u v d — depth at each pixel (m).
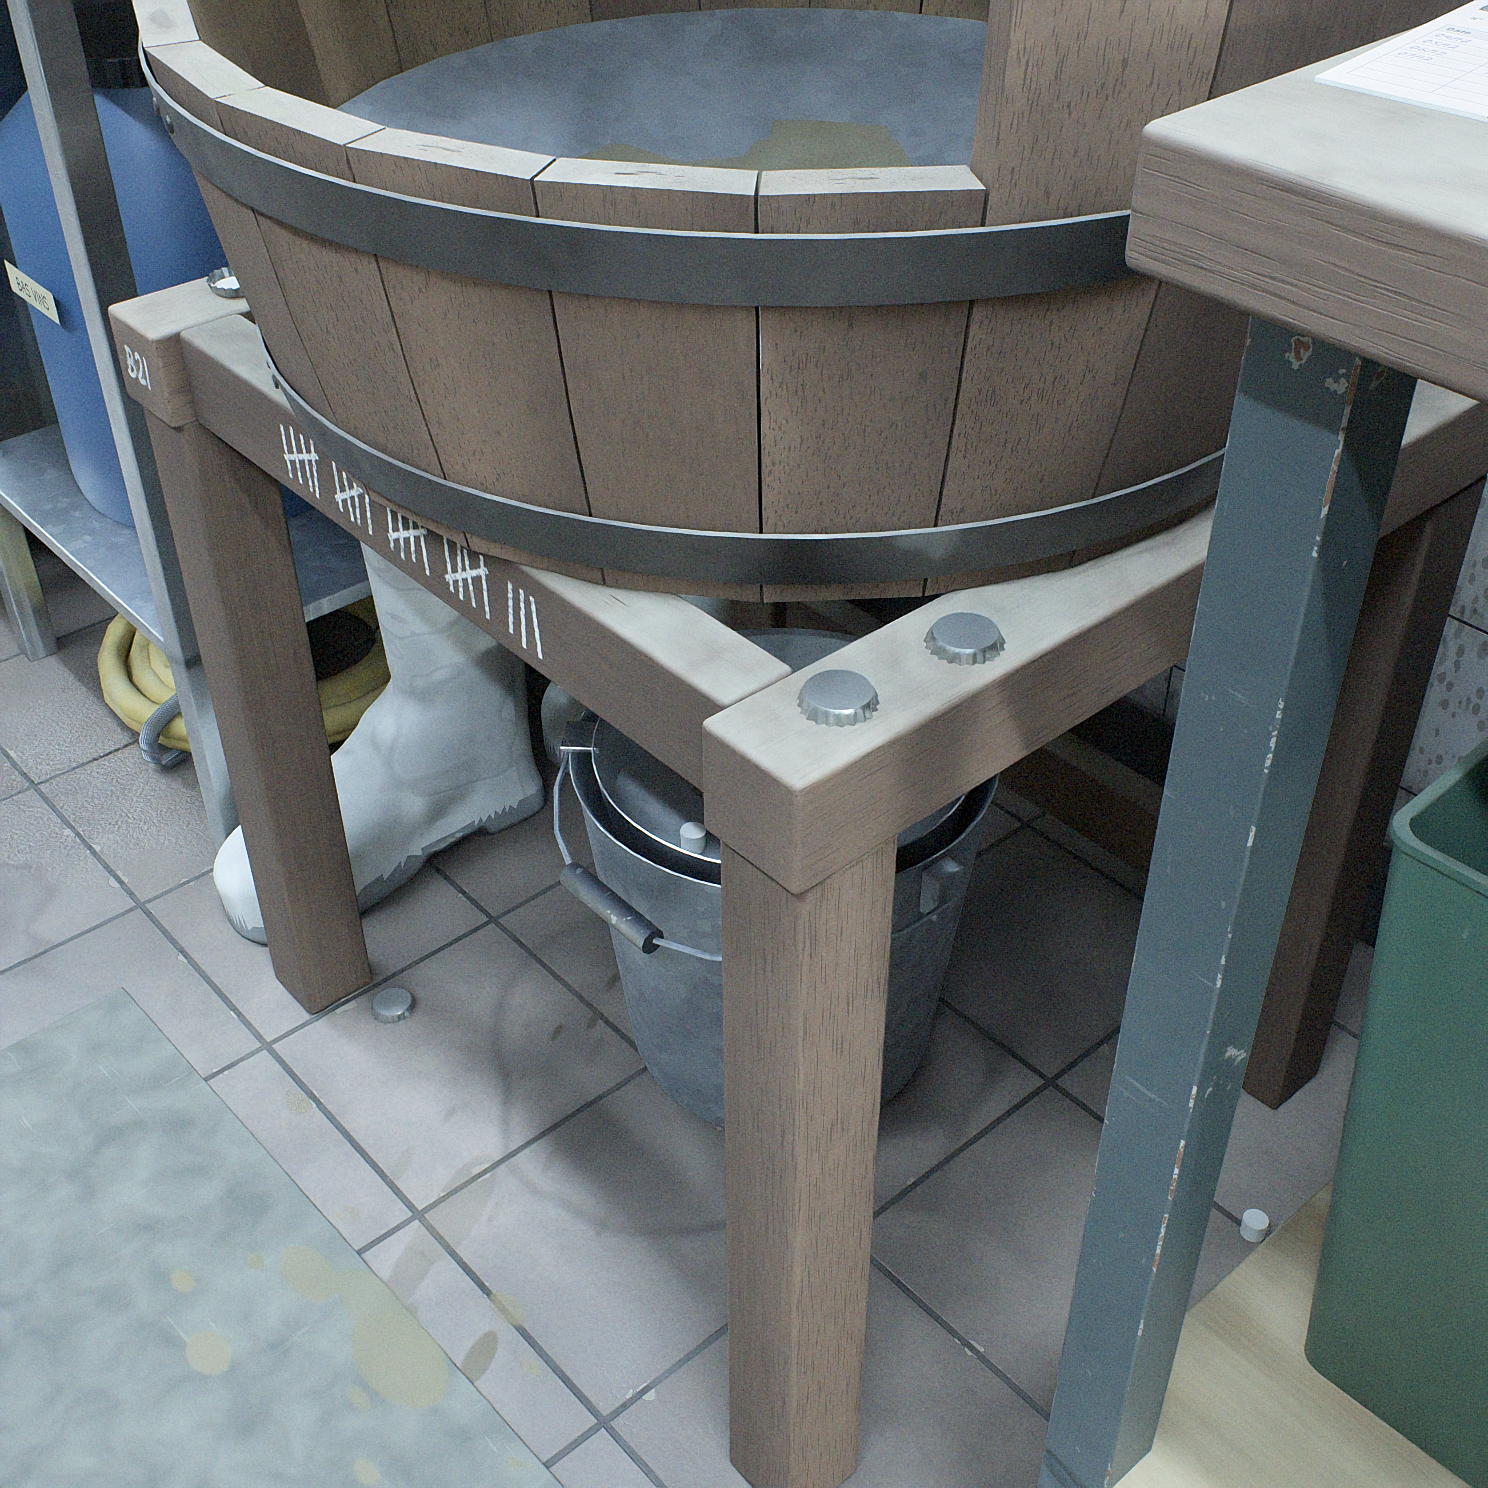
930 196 0.635
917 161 1.044
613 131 1.056
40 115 1.119
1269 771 0.555
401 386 0.759
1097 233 0.659
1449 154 0.433
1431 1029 0.692
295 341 0.807
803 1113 0.813
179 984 1.383
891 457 0.724
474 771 1.466
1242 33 0.628
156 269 1.354
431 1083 1.303
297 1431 1.077
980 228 0.645
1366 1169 0.760
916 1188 1.225
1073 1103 1.285
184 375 1.032
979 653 0.748
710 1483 1.055
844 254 0.645
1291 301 0.440
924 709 0.726
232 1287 1.158
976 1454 1.069
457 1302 1.155
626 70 1.096
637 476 0.741
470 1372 1.113
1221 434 0.800
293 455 0.960
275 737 1.204
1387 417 0.496
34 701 1.678
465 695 1.417
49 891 1.469
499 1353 1.125
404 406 0.770
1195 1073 0.641
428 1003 1.367
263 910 1.333
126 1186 1.223
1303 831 0.598
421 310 0.717
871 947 0.783
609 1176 1.235
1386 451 0.505
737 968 0.798
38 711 1.665
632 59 1.104
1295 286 0.437
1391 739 1.089
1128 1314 0.737
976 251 0.650
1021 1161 1.243
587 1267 1.175
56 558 1.881
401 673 1.403
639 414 0.714
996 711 0.757
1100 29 0.606
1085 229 0.656
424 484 0.800
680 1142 1.258
